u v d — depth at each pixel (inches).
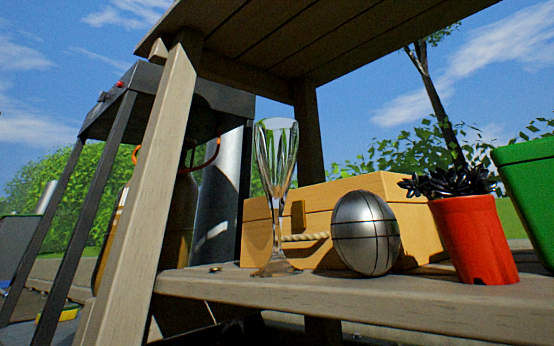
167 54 25.80
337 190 14.52
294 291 9.70
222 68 29.65
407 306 7.27
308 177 28.43
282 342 28.02
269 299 10.27
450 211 8.45
